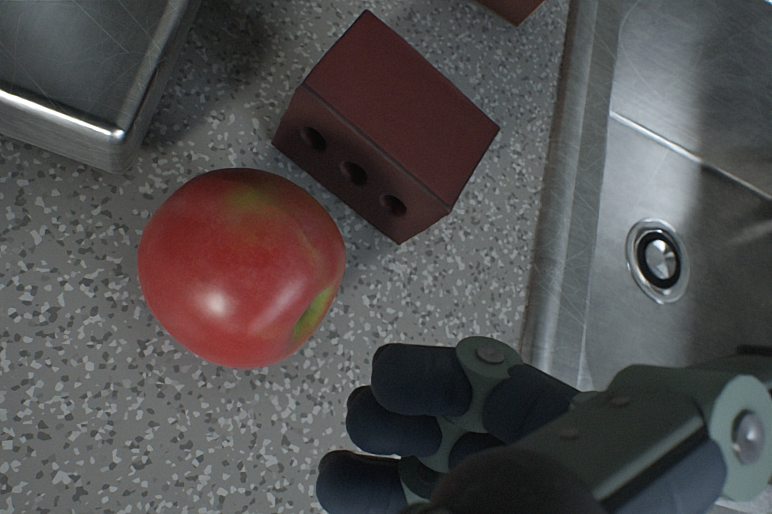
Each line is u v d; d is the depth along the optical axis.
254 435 0.222
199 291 0.167
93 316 0.208
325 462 0.107
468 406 0.093
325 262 0.182
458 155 0.228
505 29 0.326
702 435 0.059
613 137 0.593
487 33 0.320
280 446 0.225
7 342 0.196
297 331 0.197
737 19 0.472
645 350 0.545
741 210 0.653
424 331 0.262
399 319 0.258
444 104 0.231
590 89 0.340
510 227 0.296
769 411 0.065
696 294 0.591
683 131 0.605
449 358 0.094
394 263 0.263
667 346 0.558
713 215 0.631
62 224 0.211
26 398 0.194
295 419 0.229
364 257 0.258
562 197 0.310
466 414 0.095
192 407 0.215
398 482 0.105
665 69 0.534
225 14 0.256
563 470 0.052
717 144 0.613
